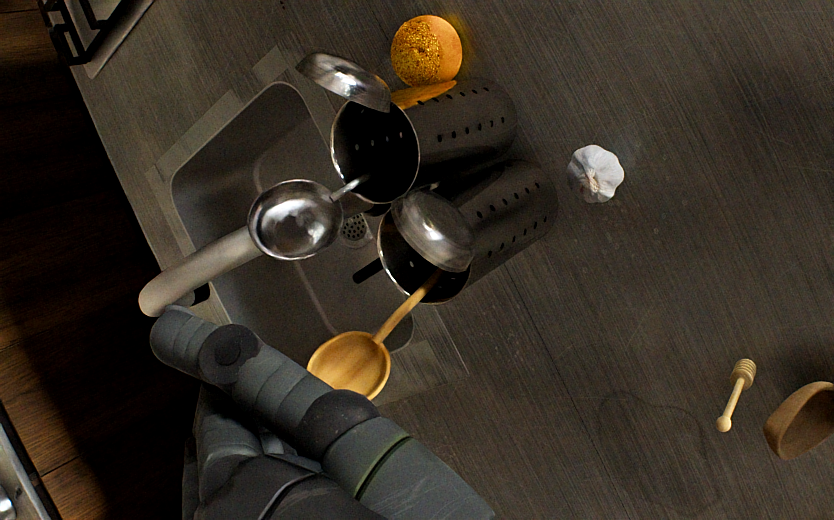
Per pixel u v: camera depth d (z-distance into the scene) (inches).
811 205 20.79
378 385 19.90
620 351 26.21
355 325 42.13
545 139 25.48
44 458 78.09
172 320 7.25
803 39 19.48
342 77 17.24
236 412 7.15
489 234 21.48
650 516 27.45
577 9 23.32
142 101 38.17
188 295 26.50
